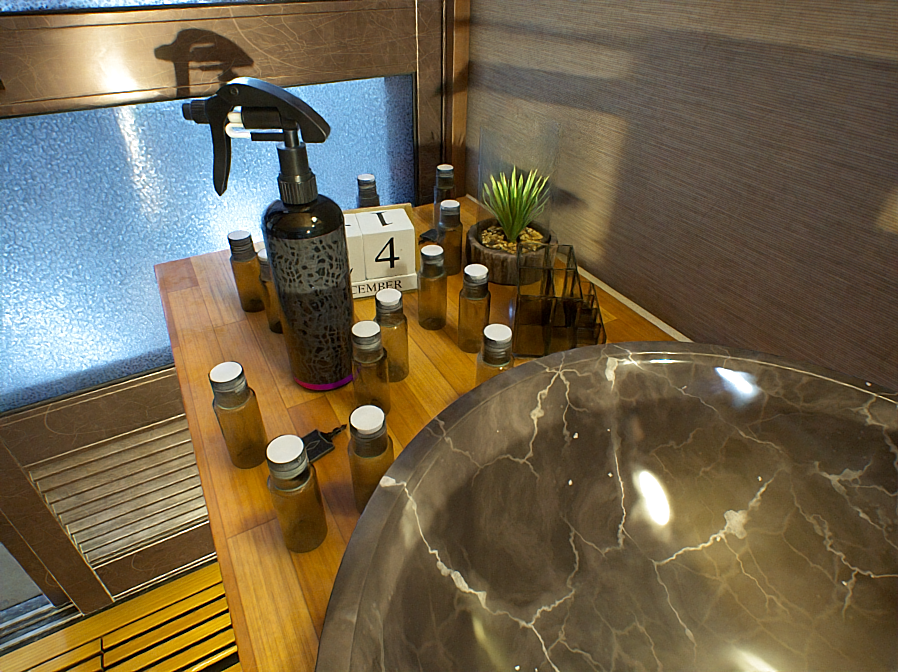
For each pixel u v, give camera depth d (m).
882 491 0.338
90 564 1.034
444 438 0.319
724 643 0.328
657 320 0.644
